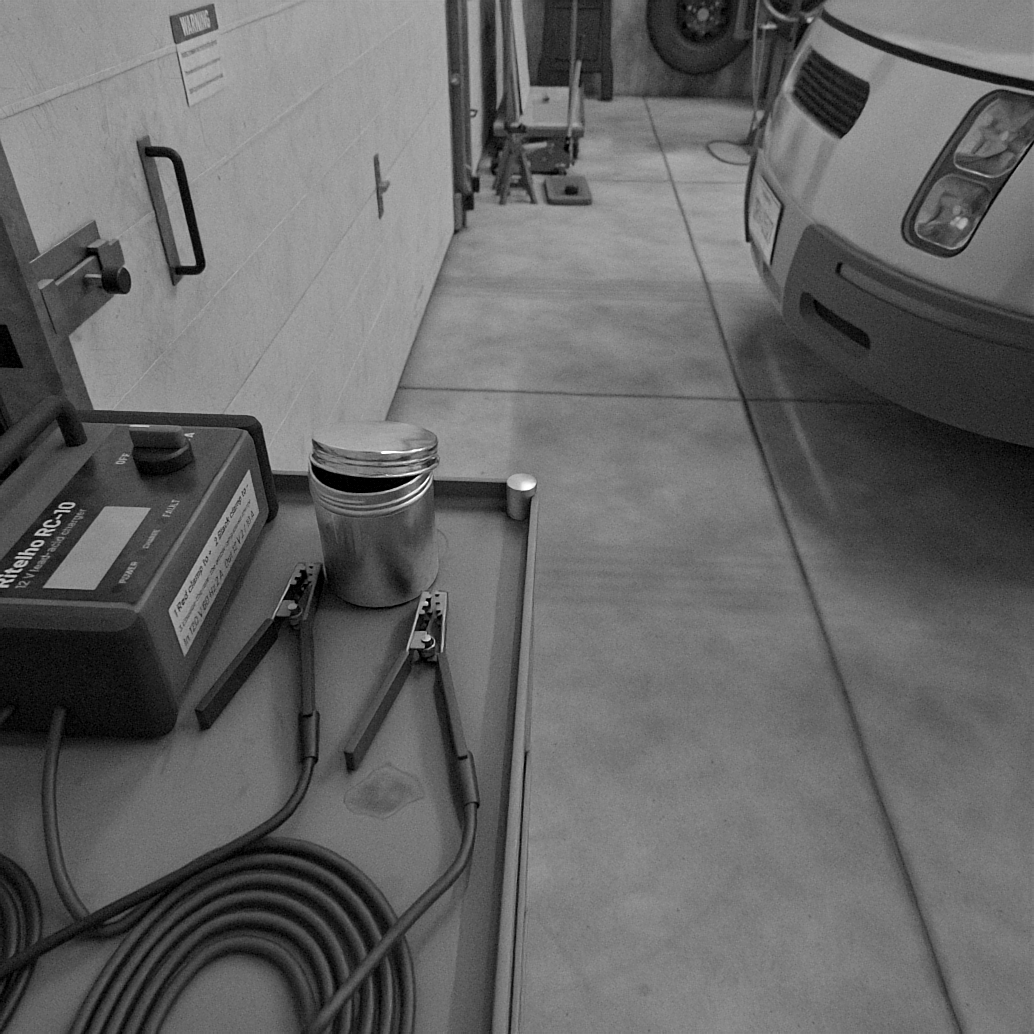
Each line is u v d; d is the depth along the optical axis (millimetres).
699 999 1136
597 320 2950
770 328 2907
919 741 1487
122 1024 368
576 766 1438
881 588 1815
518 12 4898
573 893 1255
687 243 3613
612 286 3208
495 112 5557
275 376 1416
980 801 1389
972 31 1534
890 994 1143
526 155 4414
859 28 1900
